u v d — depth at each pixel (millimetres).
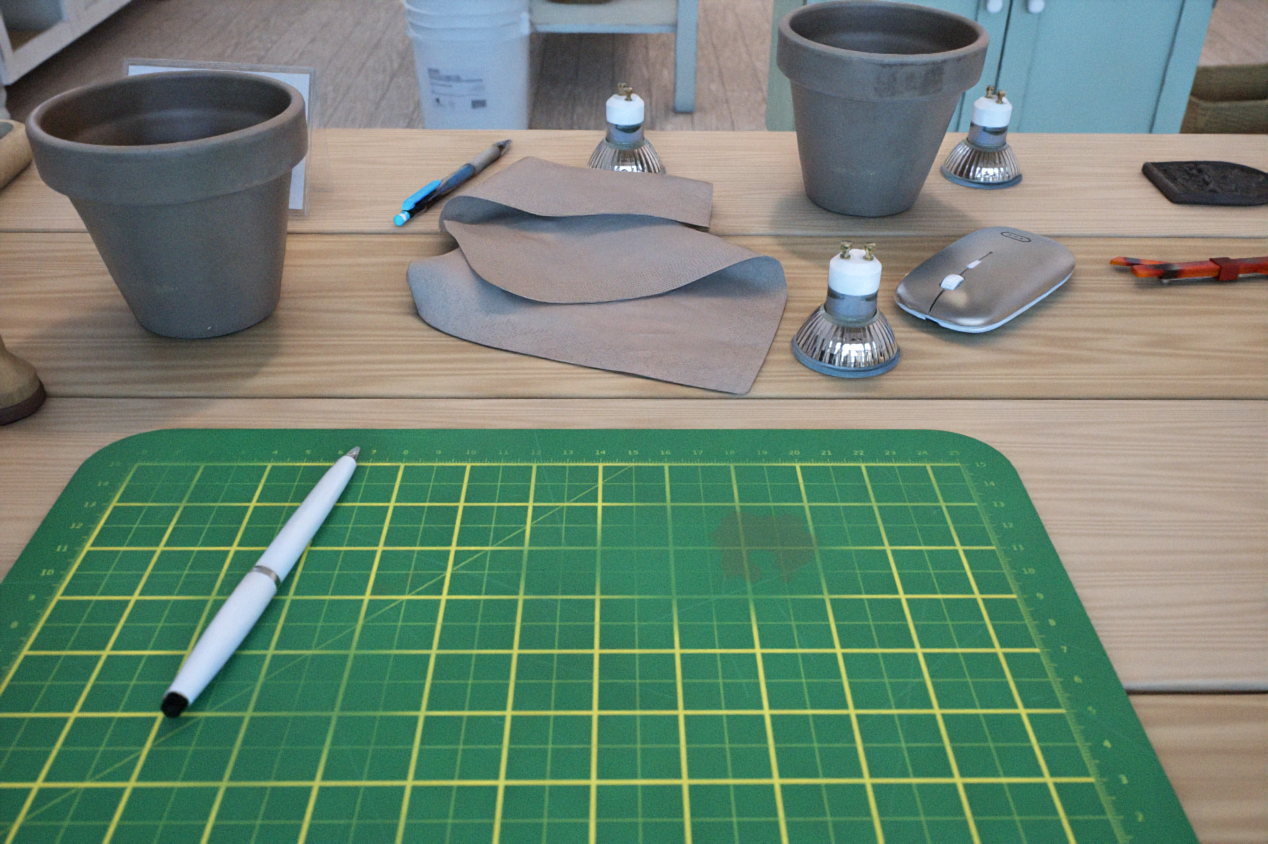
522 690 350
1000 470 449
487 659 361
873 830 309
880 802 317
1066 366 523
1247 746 339
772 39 2514
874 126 614
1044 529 418
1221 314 567
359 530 413
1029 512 427
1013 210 671
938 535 415
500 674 355
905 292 555
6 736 333
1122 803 318
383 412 483
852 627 375
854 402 494
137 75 541
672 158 735
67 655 360
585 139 763
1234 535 421
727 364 518
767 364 521
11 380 468
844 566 400
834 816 313
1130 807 317
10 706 342
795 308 567
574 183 650
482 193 621
